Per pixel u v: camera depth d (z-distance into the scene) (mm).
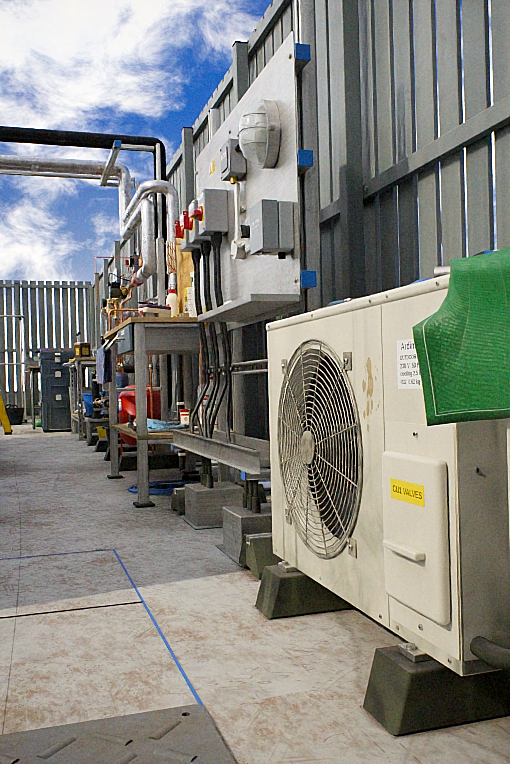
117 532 2575
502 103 1691
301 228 2052
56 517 2908
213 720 1114
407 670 1060
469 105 1865
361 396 1280
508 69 1714
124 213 5179
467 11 1863
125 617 1623
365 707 1137
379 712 1097
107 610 1677
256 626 1540
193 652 1399
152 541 2410
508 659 945
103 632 1527
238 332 3243
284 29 3127
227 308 2125
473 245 1865
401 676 1067
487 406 896
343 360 1340
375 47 2343
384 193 2311
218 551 2241
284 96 2025
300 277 1951
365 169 2433
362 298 1261
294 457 1677
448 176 1965
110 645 1449
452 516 1010
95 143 4712
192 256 2952
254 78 3537
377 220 2378
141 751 1010
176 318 3151
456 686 1074
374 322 1225
